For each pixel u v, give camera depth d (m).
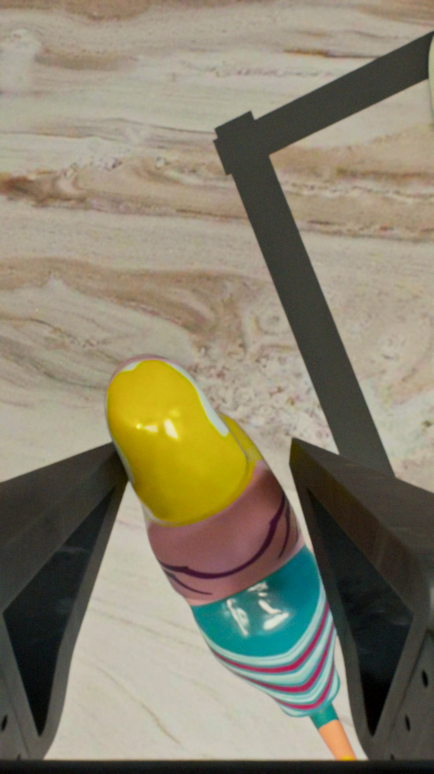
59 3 0.396
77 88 0.390
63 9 0.395
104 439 0.375
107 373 0.376
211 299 0.361
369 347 0.336
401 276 0.334
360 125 0.343
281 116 0.355
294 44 0.355
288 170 0.352
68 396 0.382
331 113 0.347
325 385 0.341
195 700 0.353
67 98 0.392
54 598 0.104
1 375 0.395
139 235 0.375
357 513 0.094
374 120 0.341
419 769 0.058
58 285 0.388
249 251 0.356
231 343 0.357
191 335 0.363
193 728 0.353
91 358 0.379
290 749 0.338
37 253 0.393
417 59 0.336
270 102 0.357
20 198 0.398
